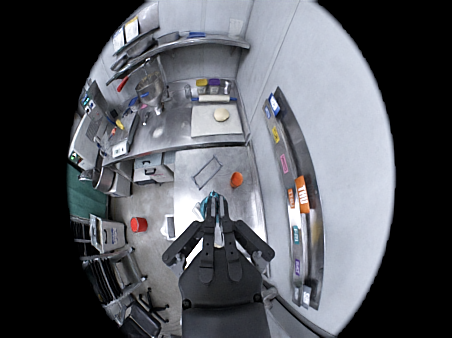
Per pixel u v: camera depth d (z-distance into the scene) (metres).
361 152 0.078
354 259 0.065
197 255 0.083
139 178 1.082
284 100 0.318
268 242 0.526
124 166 0.988
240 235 0.120
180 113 0.765
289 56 0.217
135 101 0.602
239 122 0.821
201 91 0.822
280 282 0.368
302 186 0.265
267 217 0.543
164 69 0.593
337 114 0.128
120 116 0.633
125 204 1.114
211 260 0.077
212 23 0.360
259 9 0.196
